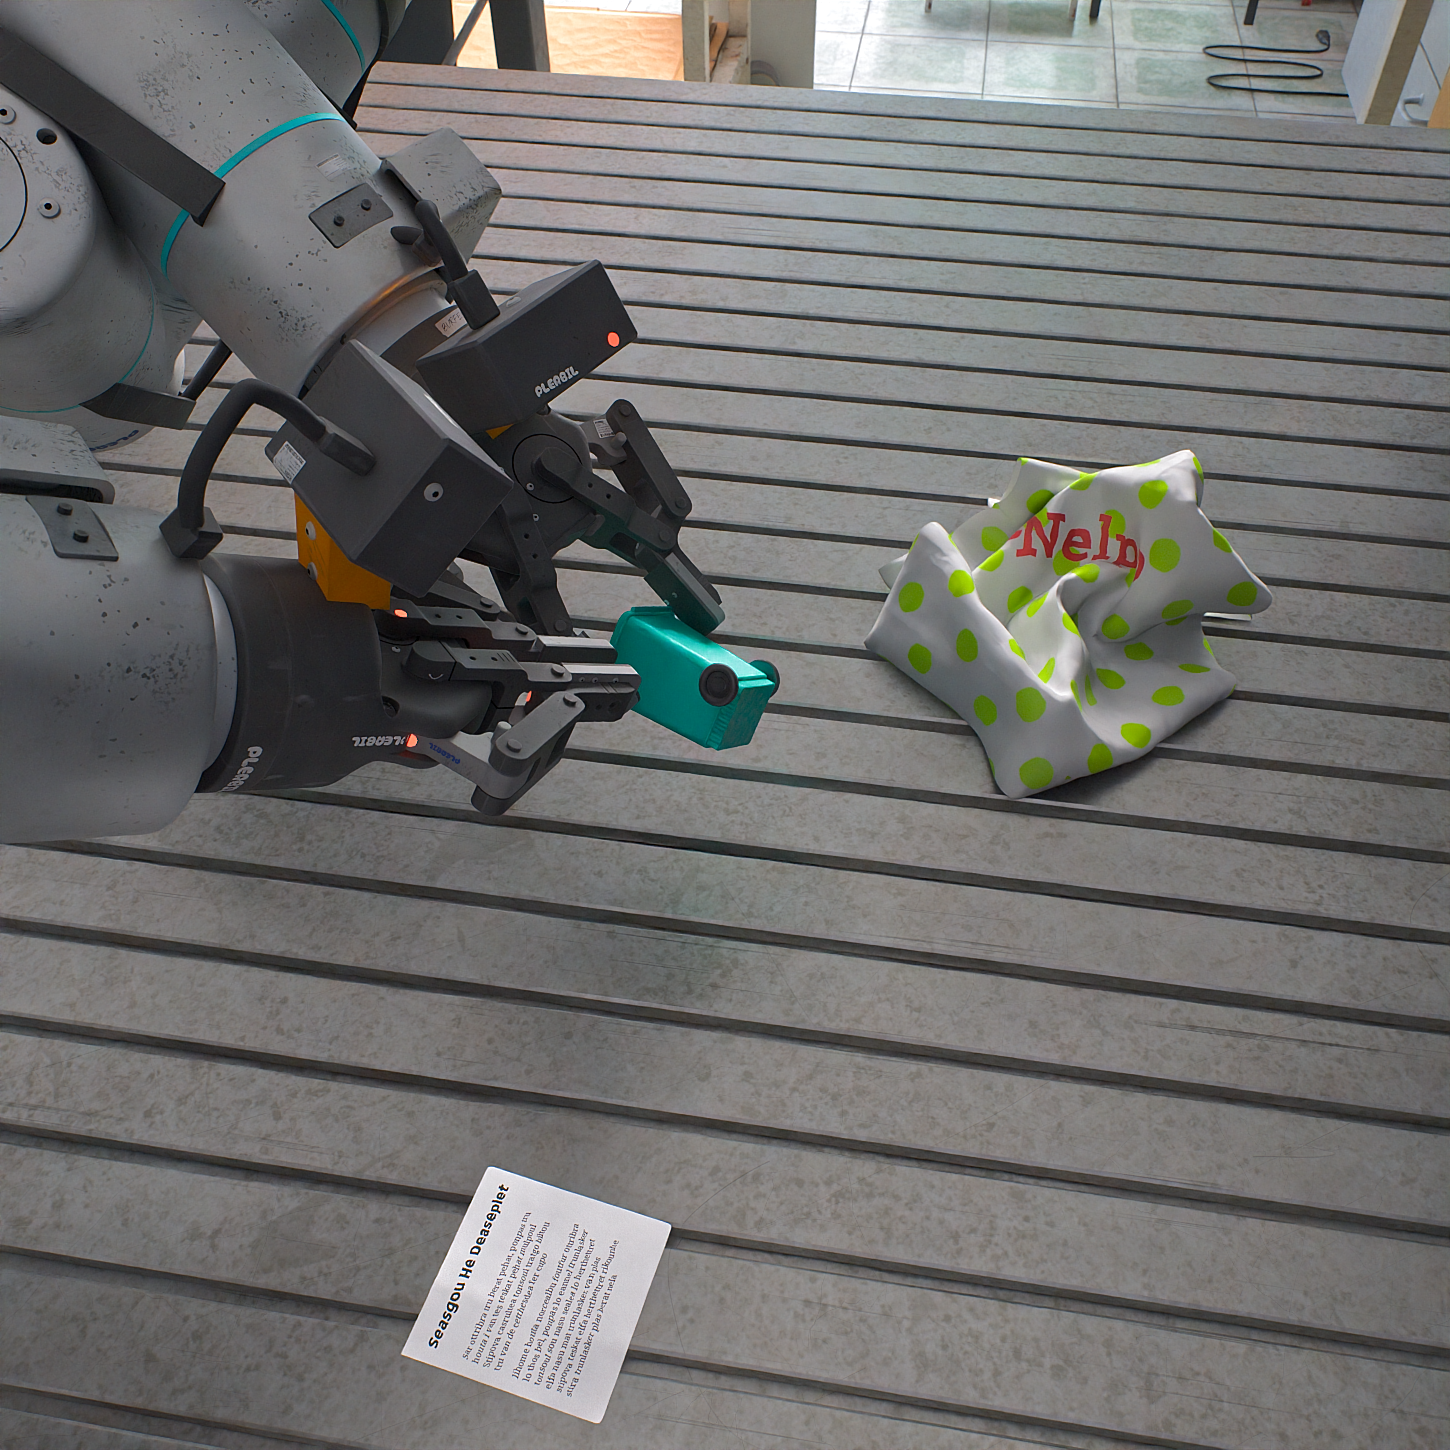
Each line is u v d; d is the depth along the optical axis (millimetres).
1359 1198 561
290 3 622
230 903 661
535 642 522
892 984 629
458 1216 557
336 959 640
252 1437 513
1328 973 632
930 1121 584
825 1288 537
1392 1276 539
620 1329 527
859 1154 587
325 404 416
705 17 2339
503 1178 567
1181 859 676
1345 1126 582
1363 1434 501
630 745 728
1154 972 633
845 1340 524
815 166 1167
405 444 392
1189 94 3066
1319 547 833
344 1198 563
